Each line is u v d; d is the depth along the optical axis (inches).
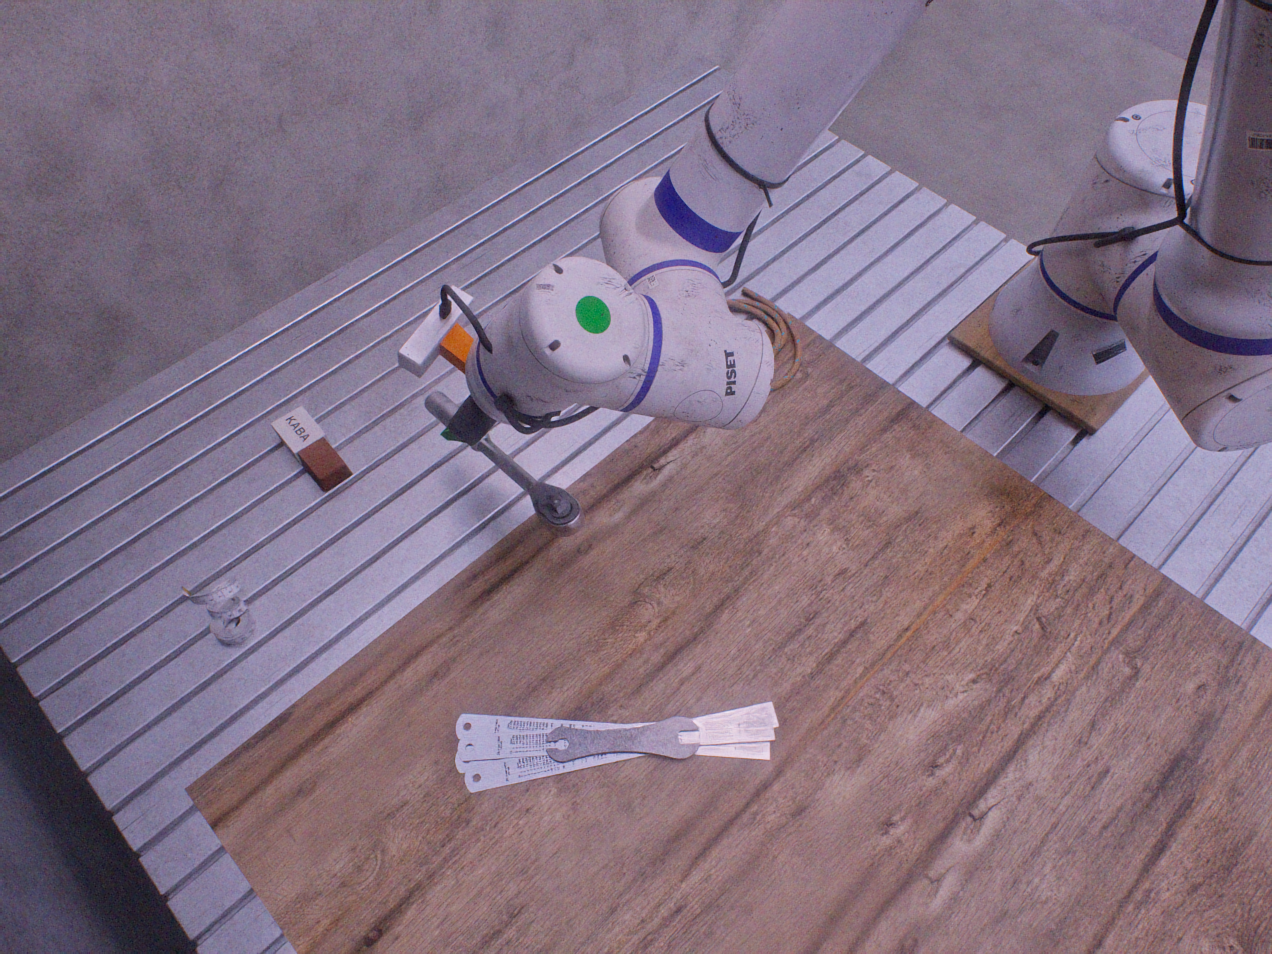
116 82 59.74
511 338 26.21
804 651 35.81
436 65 76.81
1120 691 35.08
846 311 45.77
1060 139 107.34
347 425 41.57
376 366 43.48
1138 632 36.42
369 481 39.93
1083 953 30.19
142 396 42.33
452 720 34.15
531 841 31.85
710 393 28.43
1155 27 120.12
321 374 43.18
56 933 30.96
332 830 31.99
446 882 31.11
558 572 37.58
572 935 30.27
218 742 33.65
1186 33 119.40
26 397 69.58
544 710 34.40
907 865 31.58
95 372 72.40
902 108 110.33
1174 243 30.55
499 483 39.95
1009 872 31.50
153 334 73.92
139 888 40.61
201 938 30.58
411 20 72.36
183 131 64.95
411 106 77.66
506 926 30.40
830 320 45.42
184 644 35.86
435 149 82.61
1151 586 37.54
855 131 107.87
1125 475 40.54
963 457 40.95
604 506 39.34
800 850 31.79
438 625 36.24
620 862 31.51
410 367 30.78
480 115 83.87
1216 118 24.24
